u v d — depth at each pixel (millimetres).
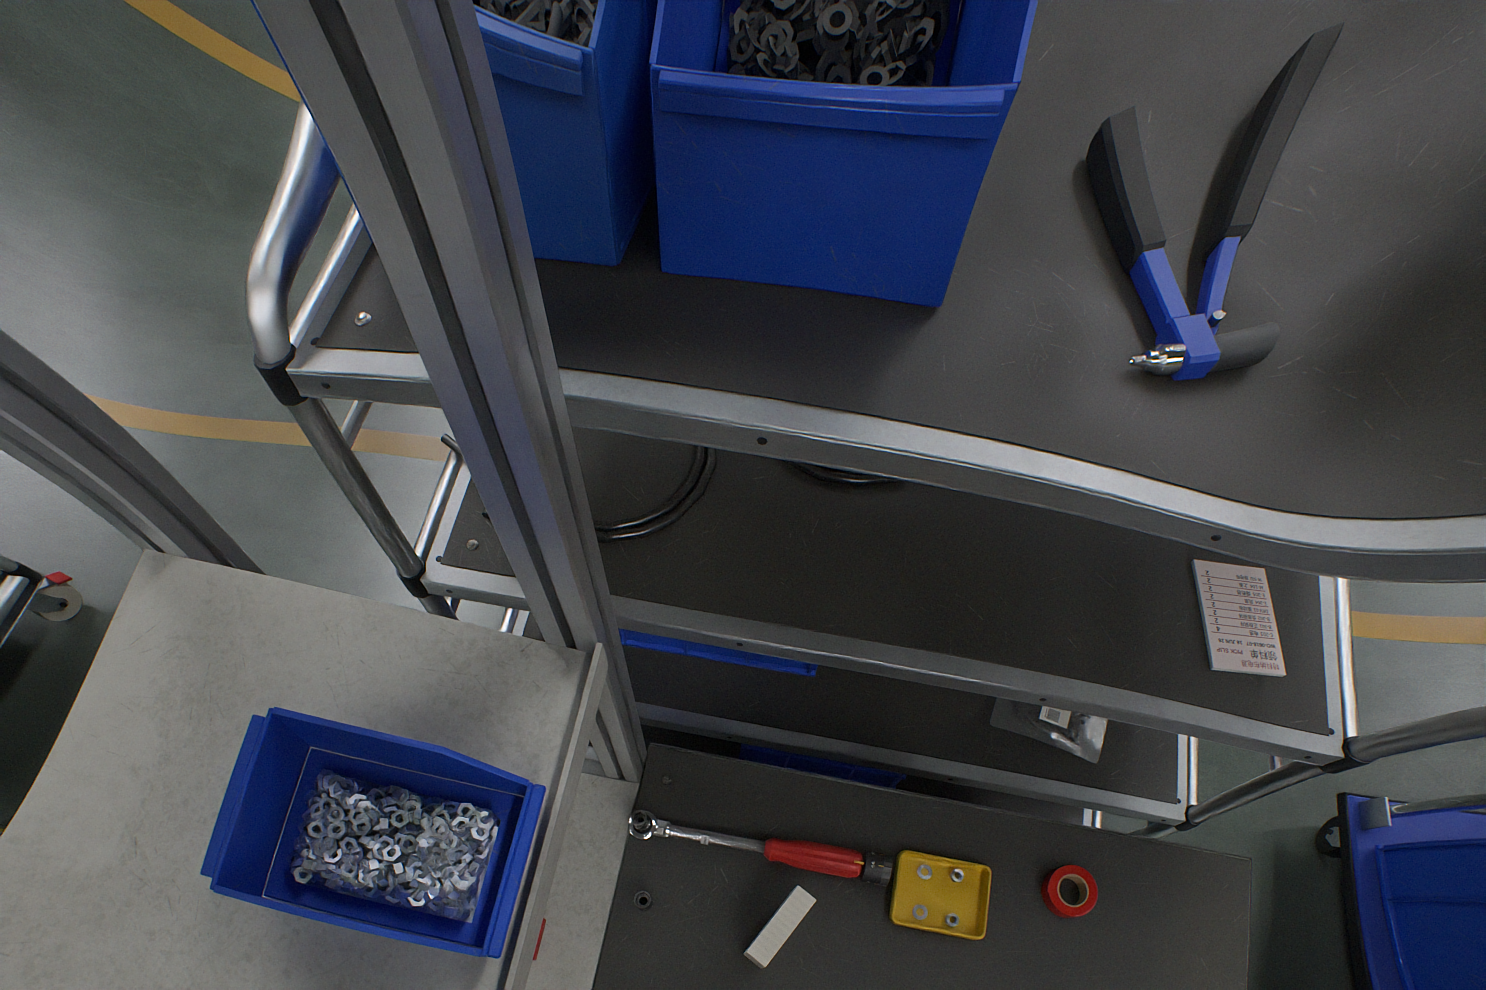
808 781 870
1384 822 1399
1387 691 1702
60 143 2193
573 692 528
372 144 205
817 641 833
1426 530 495
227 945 453
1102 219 583
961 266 566
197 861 462
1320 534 497
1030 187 595
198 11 2340
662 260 544
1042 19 638
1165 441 517
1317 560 509
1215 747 1663
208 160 2223
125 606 496
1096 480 507
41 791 457
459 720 511
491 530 874
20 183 2148
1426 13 602
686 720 1157
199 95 2276
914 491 886
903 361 534
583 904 830
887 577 853
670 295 554
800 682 1172
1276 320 549
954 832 852
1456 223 558
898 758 1138
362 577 1796
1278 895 1561
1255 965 1518
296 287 2098
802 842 828
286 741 449
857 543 866
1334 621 841
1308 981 1507
